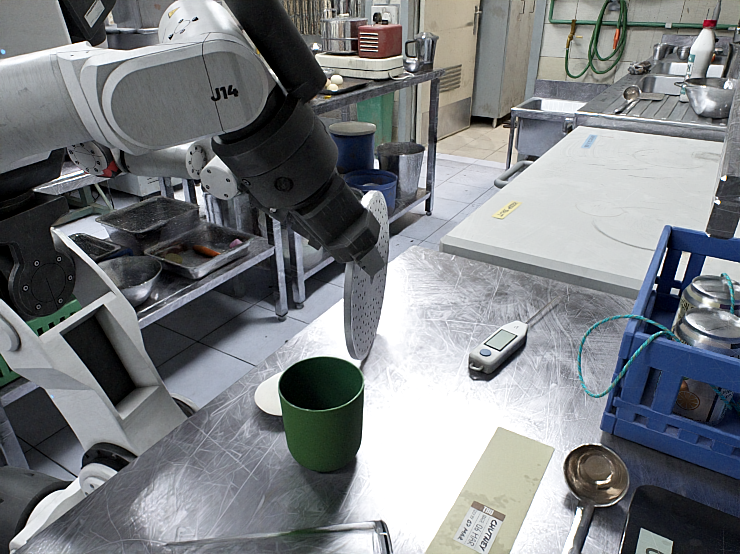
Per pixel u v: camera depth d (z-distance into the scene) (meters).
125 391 0.880
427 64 2.904
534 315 0.755
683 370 0.493
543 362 0.680
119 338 0.856
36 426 1.780
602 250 0.961
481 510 0.488
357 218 0.513
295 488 0.512
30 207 0.745
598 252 0.954
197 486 0.515
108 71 0.350
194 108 0.378
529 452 0.549
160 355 2.115
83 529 0.475
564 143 1.591
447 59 4.655
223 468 0.534
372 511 0.490
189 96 0.371
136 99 0.360
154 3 1.619
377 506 0.494
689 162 1.421
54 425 1.784
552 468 0.532
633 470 0.530
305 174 0.459
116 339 0.860
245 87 0.381
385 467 0.534
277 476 0.525
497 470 0.529
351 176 3.016
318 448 0.497
